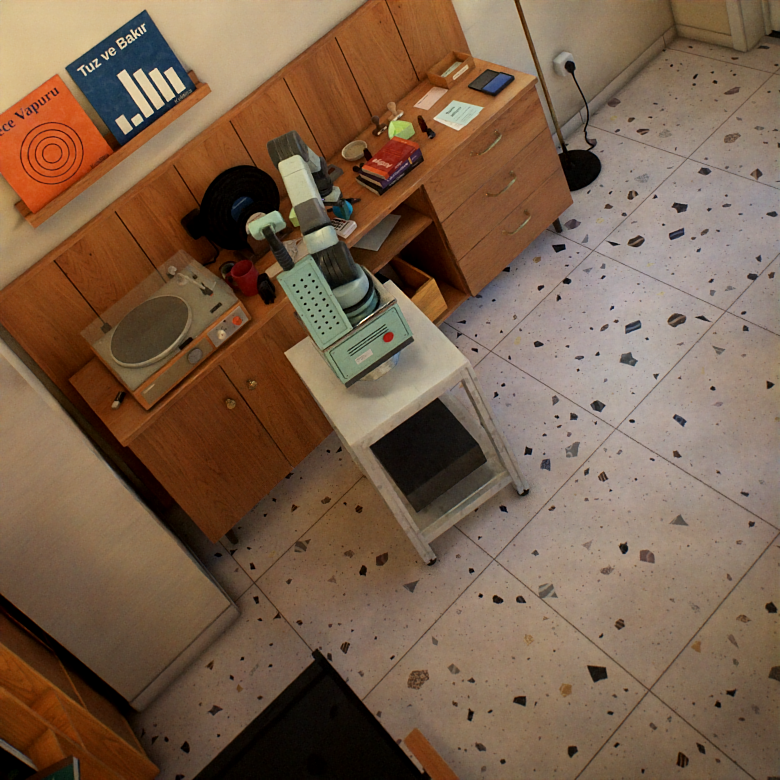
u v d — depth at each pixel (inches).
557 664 111.19
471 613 119.45
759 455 119.89
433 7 148.58
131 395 125.13
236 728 120.38
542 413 136.45
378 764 90.75
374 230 142.69
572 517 123.46
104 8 119.78
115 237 129.81
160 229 133.41
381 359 113.87
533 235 153.09
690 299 140.80
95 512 112.61
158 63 124.97
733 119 164.14
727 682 103.20
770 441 120.65
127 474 144.66
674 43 185.11
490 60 160.29
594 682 108.28
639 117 173.67
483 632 117.17
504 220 148.00
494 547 124.60
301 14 136.42
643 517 119.87
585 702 107.14
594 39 173.33
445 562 125.71
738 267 141.63
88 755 98.23
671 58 182.21
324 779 88.71
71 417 130.67
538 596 117.77
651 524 118.84
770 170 152.75
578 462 128.75
